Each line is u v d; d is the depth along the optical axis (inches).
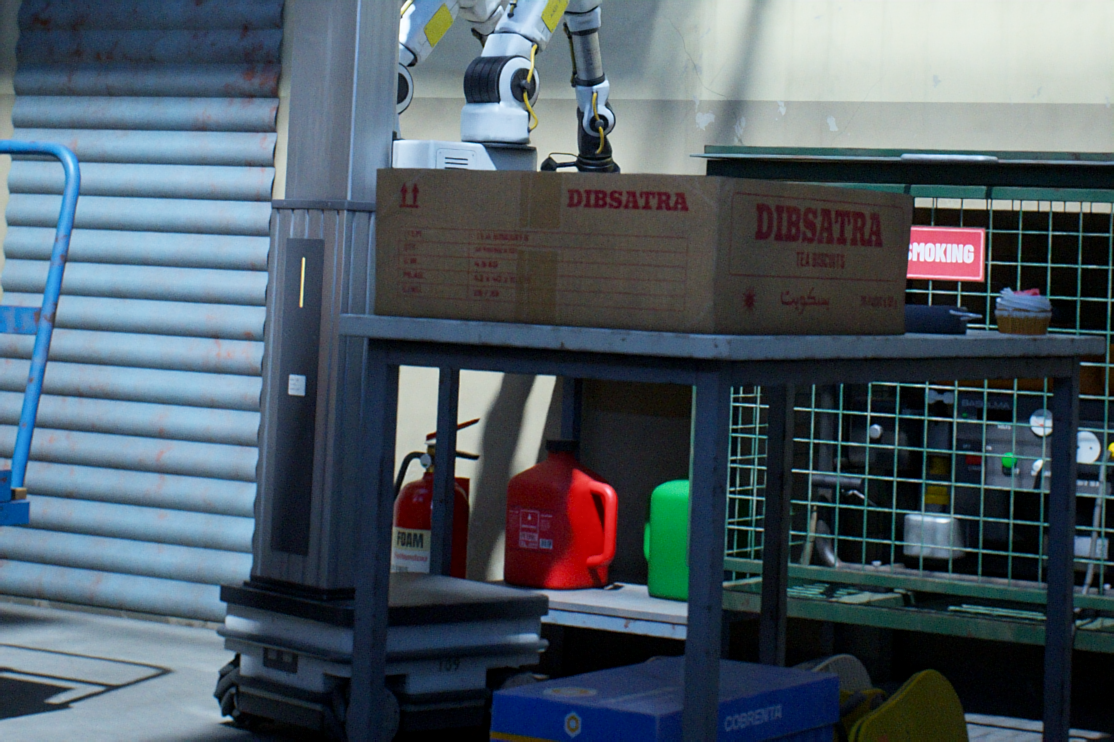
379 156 190.76
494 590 195.40
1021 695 204.03
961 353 121.13
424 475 217.85
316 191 191.77
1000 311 131.99
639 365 107.05
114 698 203.62
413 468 233.01
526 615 192.04
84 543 249.84
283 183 242.81
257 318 242.33
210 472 243.17
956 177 177.58
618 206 107.92
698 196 106.19
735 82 221.12
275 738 189.94
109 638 234.15
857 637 211.09
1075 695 201.95
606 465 223.64
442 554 207.67
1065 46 207.29
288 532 189.41
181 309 246.94
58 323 253.70
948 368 122.10
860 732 122.11
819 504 179.67
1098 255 204.37
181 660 223.57
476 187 111.35
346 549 187.09
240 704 191.69
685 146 222.85
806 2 218.62
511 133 190.95
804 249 111.33
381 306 113.24
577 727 109.02
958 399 184.69
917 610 176.94
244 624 191.93
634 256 107.34
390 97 191.55
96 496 249.43
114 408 249.65
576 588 208.77
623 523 222.32
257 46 245.06
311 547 187.47
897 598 184.87
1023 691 203.98
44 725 191.10
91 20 255.10
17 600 253.44
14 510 189.20
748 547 190.17
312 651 184.95
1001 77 209.64
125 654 225.49
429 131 235.55
